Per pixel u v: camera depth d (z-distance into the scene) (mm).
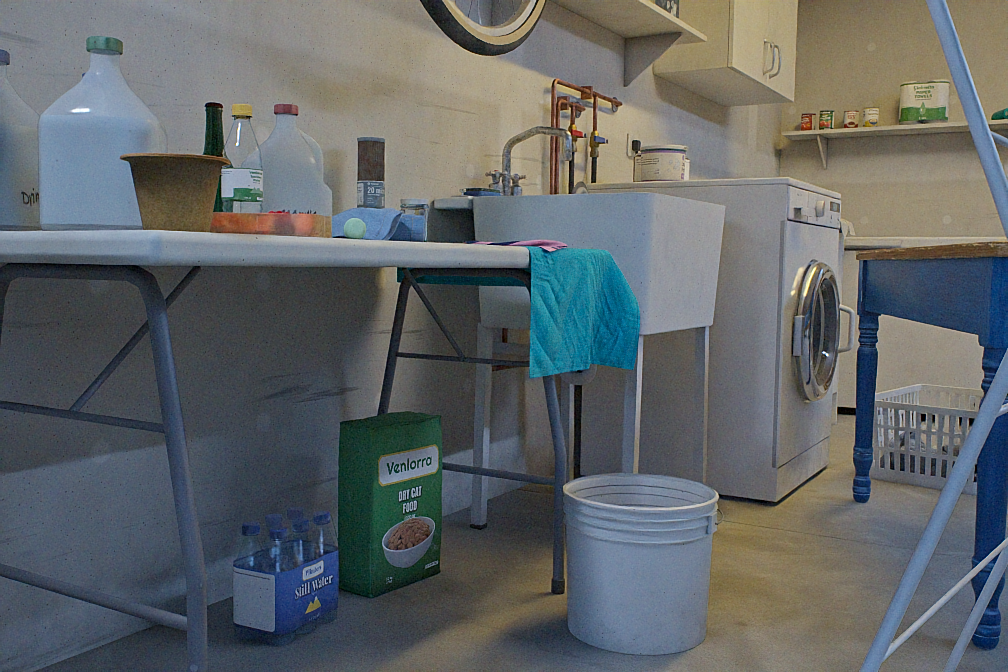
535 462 3181
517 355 2824
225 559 2039
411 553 2141
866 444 2948
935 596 2127
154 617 1274
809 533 2618
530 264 1820
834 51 5280
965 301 1960
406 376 2551
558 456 2084
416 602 2039
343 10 2267
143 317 1830
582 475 3291
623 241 2334
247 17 2014
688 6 3754
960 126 4788
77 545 1734
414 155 2532
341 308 2315
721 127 4584
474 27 2123
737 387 2936
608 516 1775
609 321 2129
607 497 2029
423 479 2160
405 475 2110
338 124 2272
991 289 1775
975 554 1836
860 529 2664
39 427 1659
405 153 2498
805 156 5389
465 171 2741
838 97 5282
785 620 1968
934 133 5047
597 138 3272
